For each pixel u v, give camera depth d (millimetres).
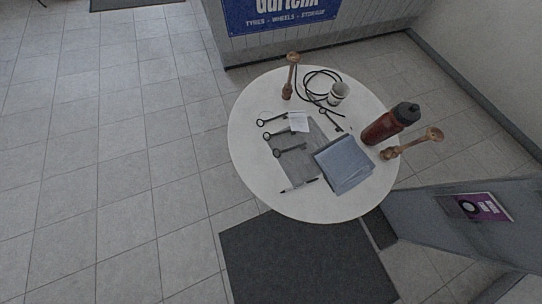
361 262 1056
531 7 1297
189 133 1324
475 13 1569
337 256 1058
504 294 989
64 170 1132
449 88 1807
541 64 1336
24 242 956
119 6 1886
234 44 1383
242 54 1497
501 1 1415
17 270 904
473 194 623
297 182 509
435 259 1104
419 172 1358
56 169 1130
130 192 1111
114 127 1290
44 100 1333
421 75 1855
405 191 938
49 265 924
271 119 586
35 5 1780
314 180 507
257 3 1172
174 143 1279
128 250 982
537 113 1428
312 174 524
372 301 979
